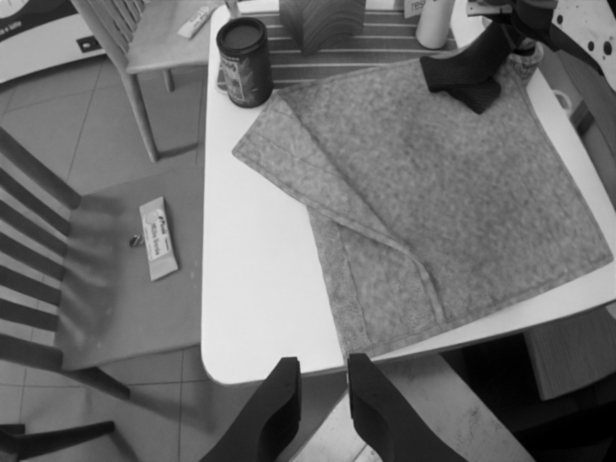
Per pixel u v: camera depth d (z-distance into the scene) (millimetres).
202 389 1025
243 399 1009
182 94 1597
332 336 356
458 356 1031
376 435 128
